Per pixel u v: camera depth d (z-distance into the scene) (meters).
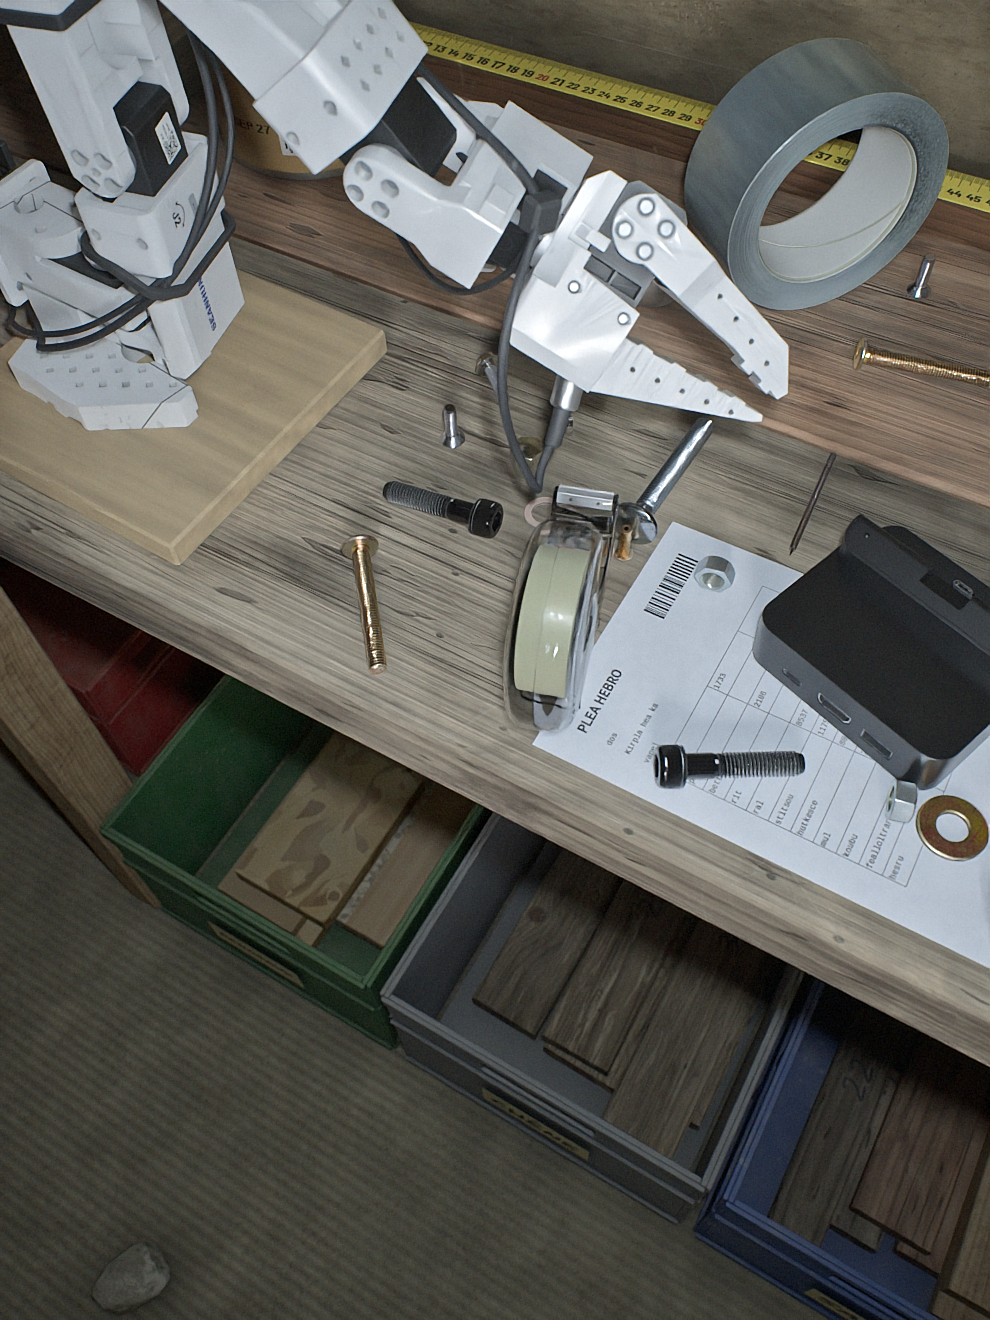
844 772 0.418
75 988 1.197
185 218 0.440
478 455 0.515
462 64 0.659
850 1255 1.023
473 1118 1.109
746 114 0.493
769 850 0.402
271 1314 1.023
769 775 0.413
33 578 1.496
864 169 0.549
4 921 1.242
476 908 1.111
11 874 1.273
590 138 0.649
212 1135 1.111
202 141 0.443
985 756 0.420
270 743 1.282
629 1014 1.102
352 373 0.535
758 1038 1.022
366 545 0.475
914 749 0.394
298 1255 1.049
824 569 0.439
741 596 0.465
